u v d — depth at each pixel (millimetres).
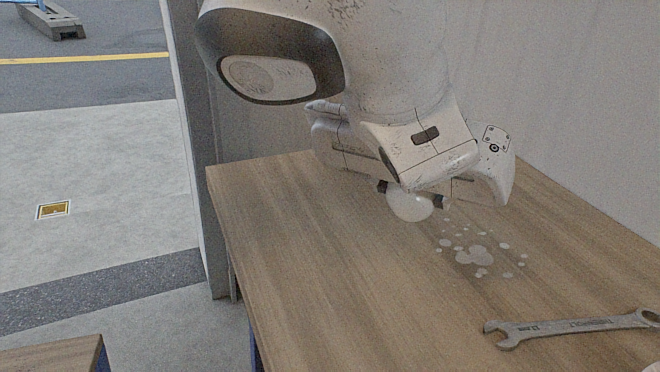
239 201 664
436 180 369
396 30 306
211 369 1464
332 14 305
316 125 479
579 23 666
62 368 599
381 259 573
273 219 632
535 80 746
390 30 305
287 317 495
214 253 1592
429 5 306
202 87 1302
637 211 636
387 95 356
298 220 632
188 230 2002
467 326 495
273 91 353
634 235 633
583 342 488
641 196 628
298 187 698
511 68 788
